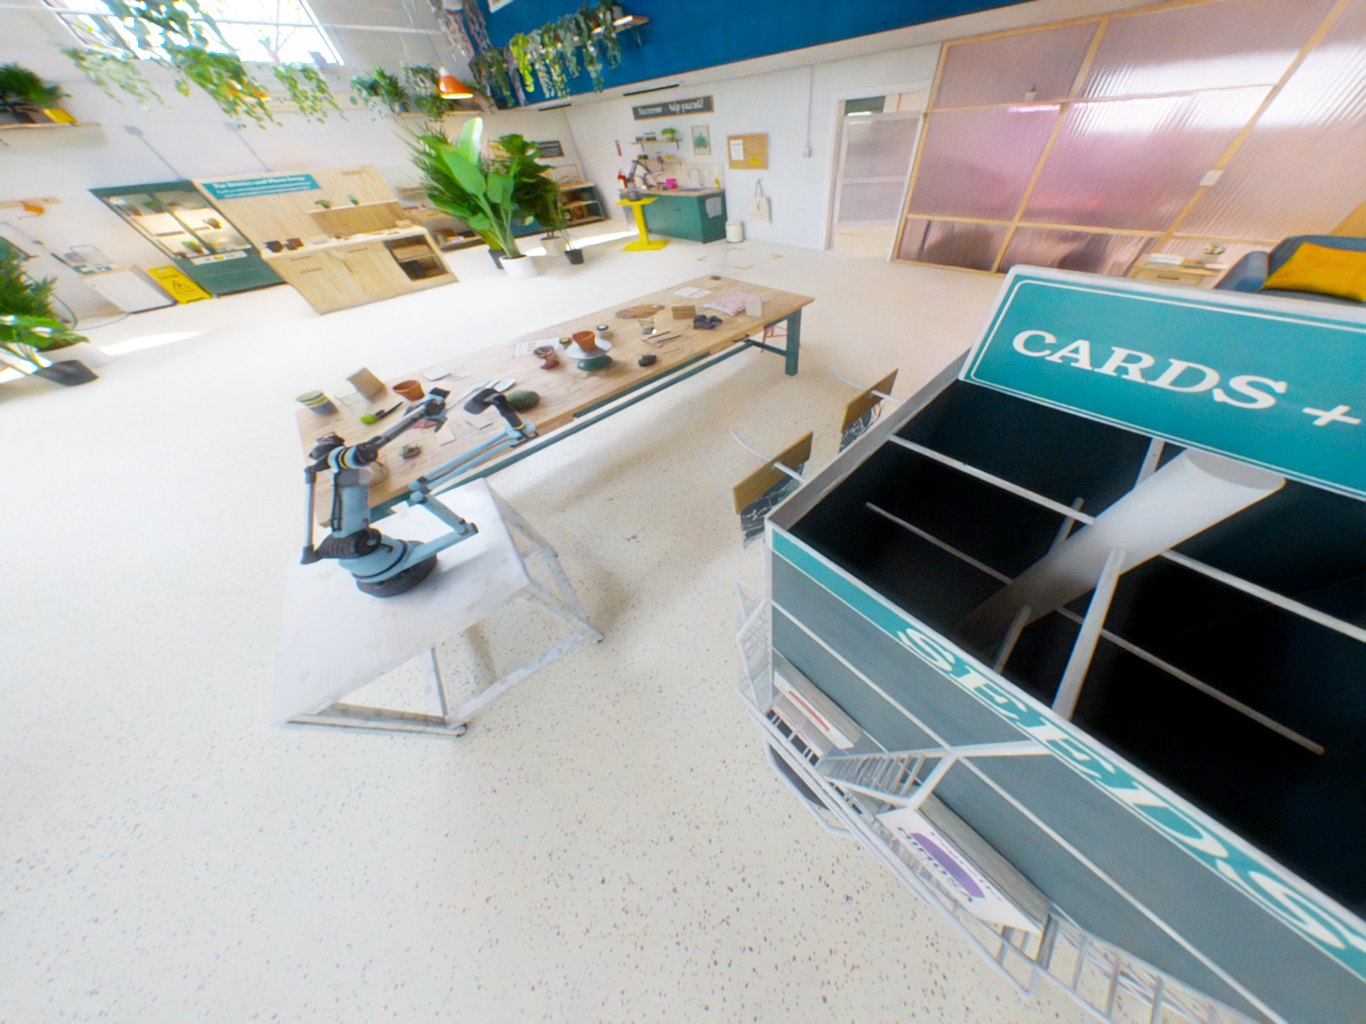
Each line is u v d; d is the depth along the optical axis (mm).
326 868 1020
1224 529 284
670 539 1775
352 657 868
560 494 2043
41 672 1473
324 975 887
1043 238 5299
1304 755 211
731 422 2447
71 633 1592
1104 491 327
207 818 1113
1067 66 5665
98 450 2641
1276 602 176
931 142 7293
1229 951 144
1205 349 141
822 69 4150
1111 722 360
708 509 1900
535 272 5363
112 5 2226
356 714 914
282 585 1710
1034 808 188
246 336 4212
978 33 3188
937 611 627
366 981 877
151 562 1856
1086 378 172
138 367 3725
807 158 4834
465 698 1315
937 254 4637
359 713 932
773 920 909
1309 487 240
